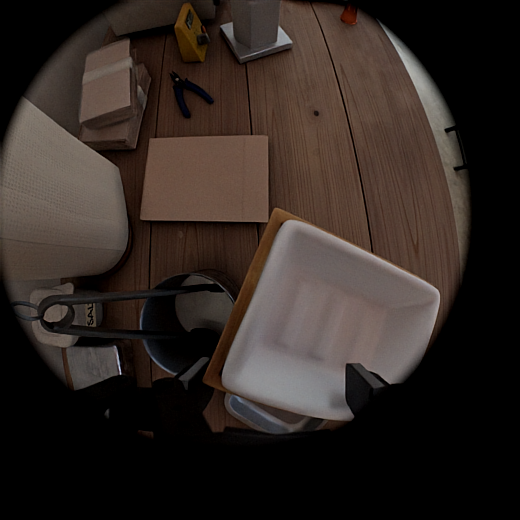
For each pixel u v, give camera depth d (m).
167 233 0.352
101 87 0.341
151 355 0.212
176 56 0.433
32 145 0.181
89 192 0.261
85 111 0.332
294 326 0.116
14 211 0.152
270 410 0.280
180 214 0.342
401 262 0.312
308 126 0.373
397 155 0.349
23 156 0.167
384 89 0.379
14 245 0.155
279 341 0.114
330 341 0.116
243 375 0.090
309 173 0.355
